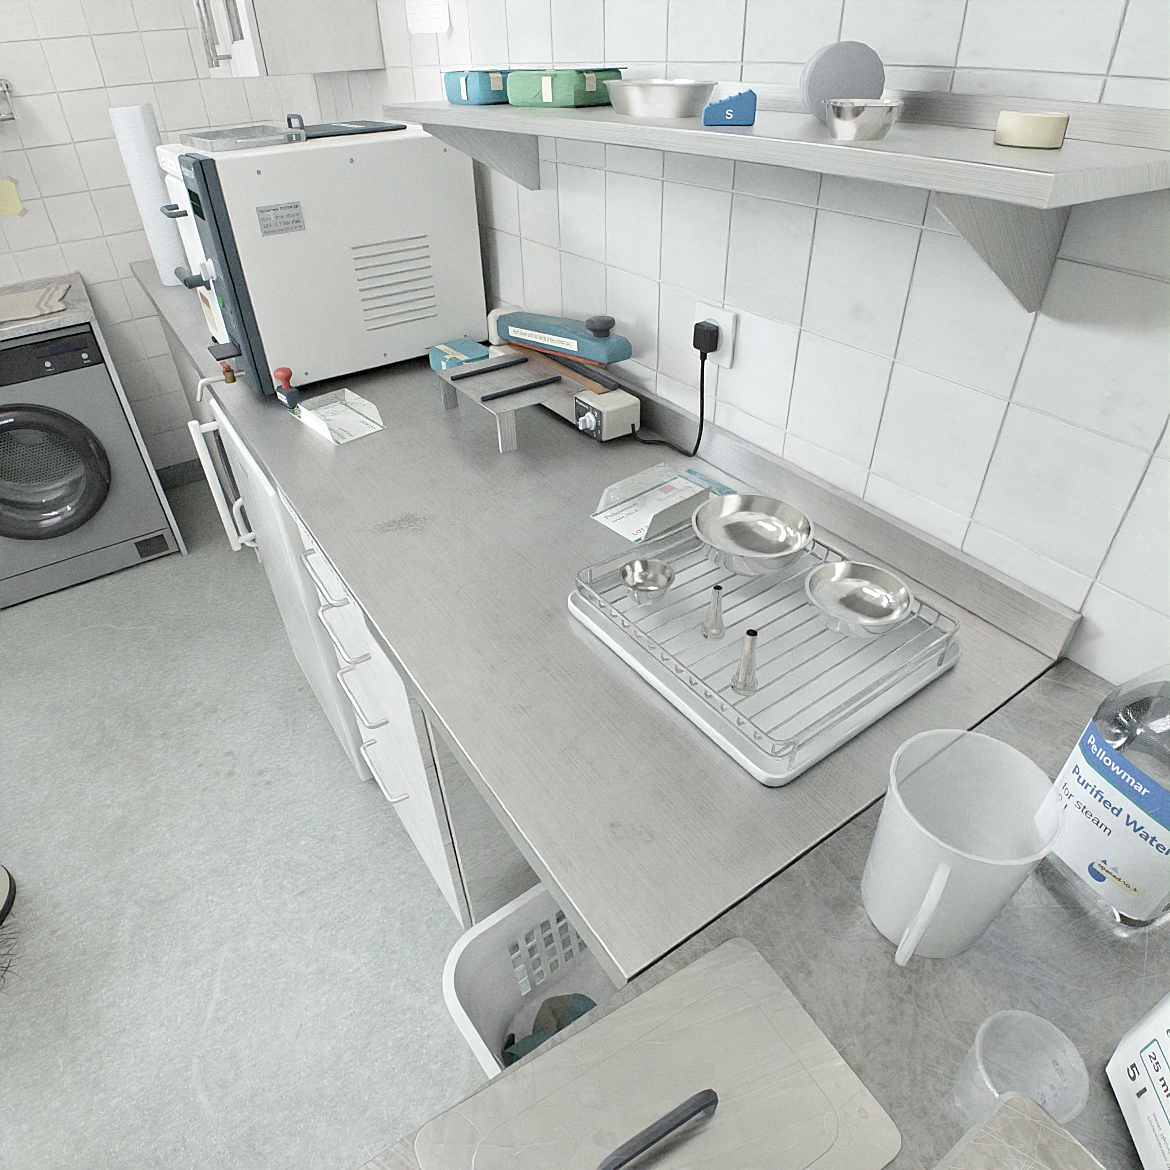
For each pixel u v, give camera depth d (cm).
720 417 116.7
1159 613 71.5
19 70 214.3
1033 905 57.7
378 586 94.9
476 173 152.7
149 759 187.8
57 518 233.2
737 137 63.8
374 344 151.6
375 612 90.5
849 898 59.0
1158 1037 41.1
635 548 91.2
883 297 85.0
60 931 149.7
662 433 127.4
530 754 72.1
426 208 143.7
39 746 191.6
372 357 152.8
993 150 53.9
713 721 74.4
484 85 106.9
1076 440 72.4
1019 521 80.7
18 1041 131.5
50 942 147.7
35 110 221.5
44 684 211.1
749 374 107.9
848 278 88.0
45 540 236.7
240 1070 128.4
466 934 121.7
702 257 107.2
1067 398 71.6
